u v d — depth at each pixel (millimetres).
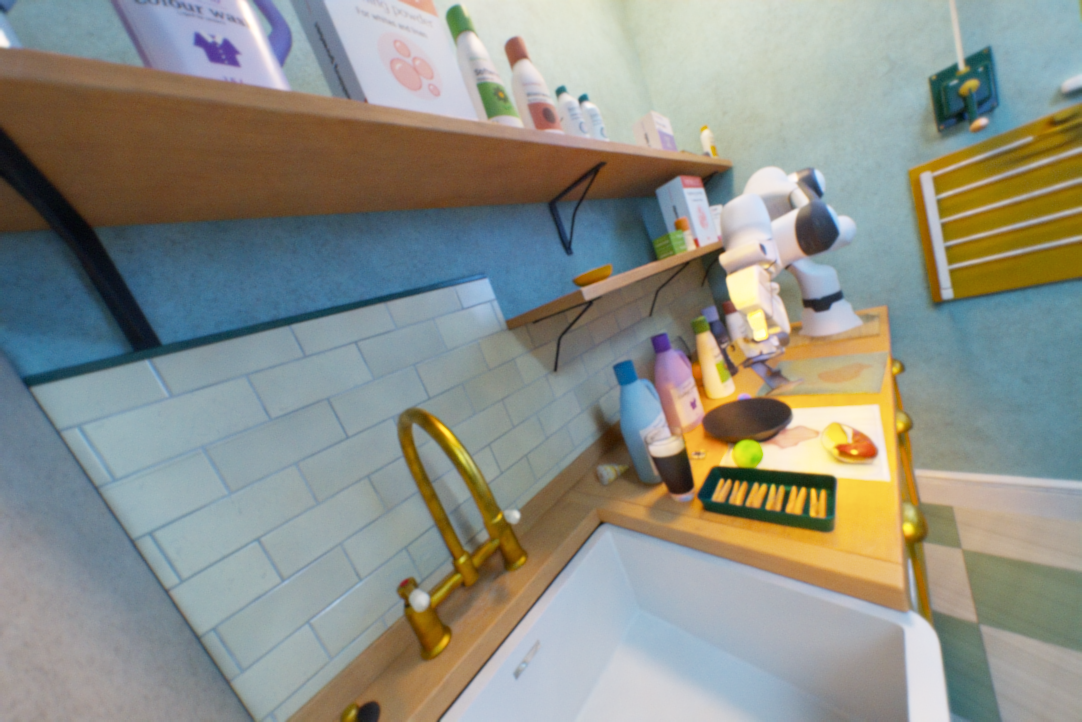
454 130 490
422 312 663
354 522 539
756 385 1023
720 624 585
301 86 581
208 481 438
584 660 621
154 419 414
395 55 482
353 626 520
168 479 415
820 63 1151
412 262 671
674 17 1369
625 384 731
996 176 991
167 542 408
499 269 816
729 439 733
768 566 492
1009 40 908
